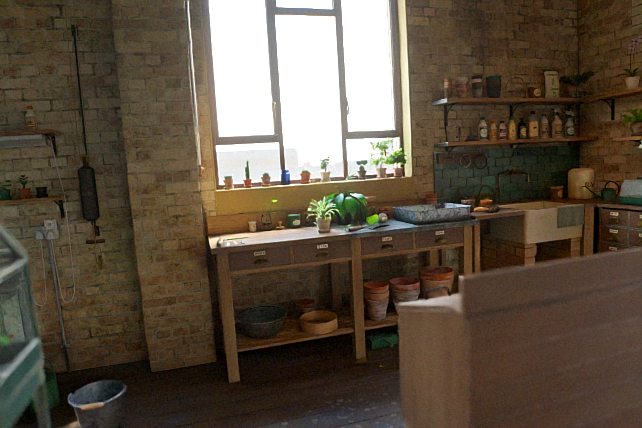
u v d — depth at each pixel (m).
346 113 3.430
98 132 2.817
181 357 2.906
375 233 2.797
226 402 2.443
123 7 2.583
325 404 2.366
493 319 1.272
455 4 3.444
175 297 2.855
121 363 3.017
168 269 2.821
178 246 2.826
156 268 2.801
